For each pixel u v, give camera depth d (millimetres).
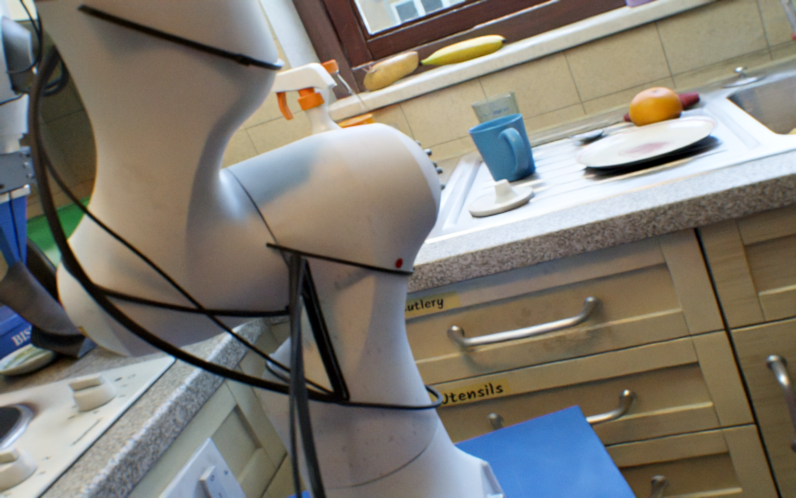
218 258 434
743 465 876
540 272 825
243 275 444
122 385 754
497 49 1345
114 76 378
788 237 764
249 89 401
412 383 516
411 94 1349
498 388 897
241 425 822
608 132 1165
